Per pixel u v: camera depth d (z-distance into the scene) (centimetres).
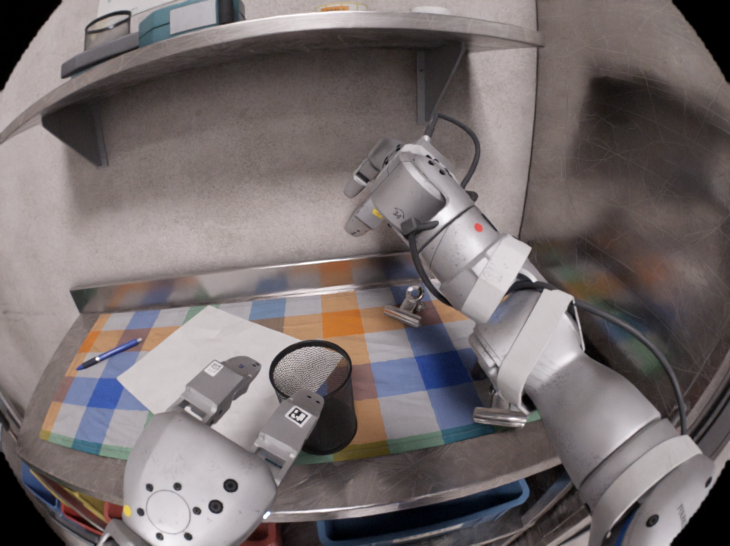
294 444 18.7
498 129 51.5
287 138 48.1
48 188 42.6
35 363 61.7
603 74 32.0
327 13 23.9
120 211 48.5
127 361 44.1
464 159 53.6
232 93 43.1
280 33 24.4
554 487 43.4
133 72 25.7
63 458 26.7
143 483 12.9
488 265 21.2
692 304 24.4
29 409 31.4
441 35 28.4
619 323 17.7
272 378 30.5
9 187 38.9
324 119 47.5
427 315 53.1
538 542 51.7
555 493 42.8
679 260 26.3
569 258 47.6
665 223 27.9
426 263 24.7
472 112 49.6
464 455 32.3
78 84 21.6
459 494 29.8
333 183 52.8
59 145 39.6
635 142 30.2
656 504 8.0
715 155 18.1
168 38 23.8
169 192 48.9
